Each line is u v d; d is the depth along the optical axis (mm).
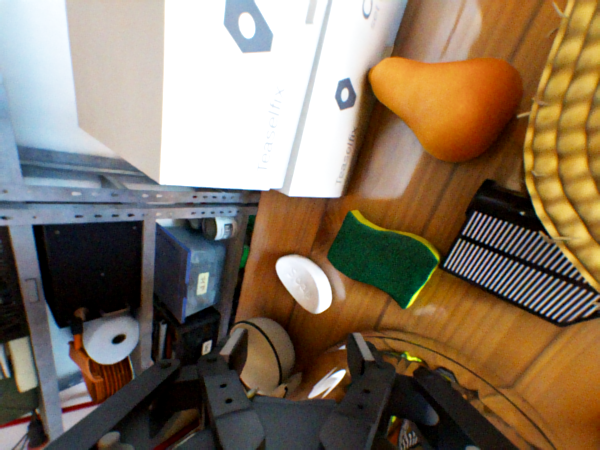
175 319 1187
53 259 670
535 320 221
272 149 199
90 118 203
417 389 110
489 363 248
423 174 256
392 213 282
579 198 136
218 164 172
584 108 133
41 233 661
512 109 175
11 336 696
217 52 140
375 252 275
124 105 162
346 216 289
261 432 69
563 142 139
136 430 90
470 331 253
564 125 138
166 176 151
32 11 717
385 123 271
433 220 257
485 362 249
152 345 1368
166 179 151
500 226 202
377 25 220
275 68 169
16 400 892
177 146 147
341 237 297
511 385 240
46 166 866
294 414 88
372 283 282
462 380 224
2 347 754
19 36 720
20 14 704
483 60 174
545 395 226
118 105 167
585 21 126
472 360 252
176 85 133
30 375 773
